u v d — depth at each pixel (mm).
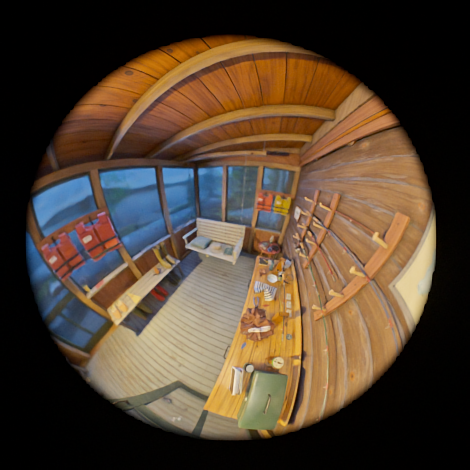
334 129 346
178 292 1597
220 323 1216
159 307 1284
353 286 266
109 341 524
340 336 219
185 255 2435
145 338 813
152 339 836
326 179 648
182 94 265
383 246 149
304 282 819
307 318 542
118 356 425
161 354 703
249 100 383
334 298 360
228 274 2063
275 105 397
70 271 311
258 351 468
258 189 1813
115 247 835
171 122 532
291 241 1538
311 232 903
